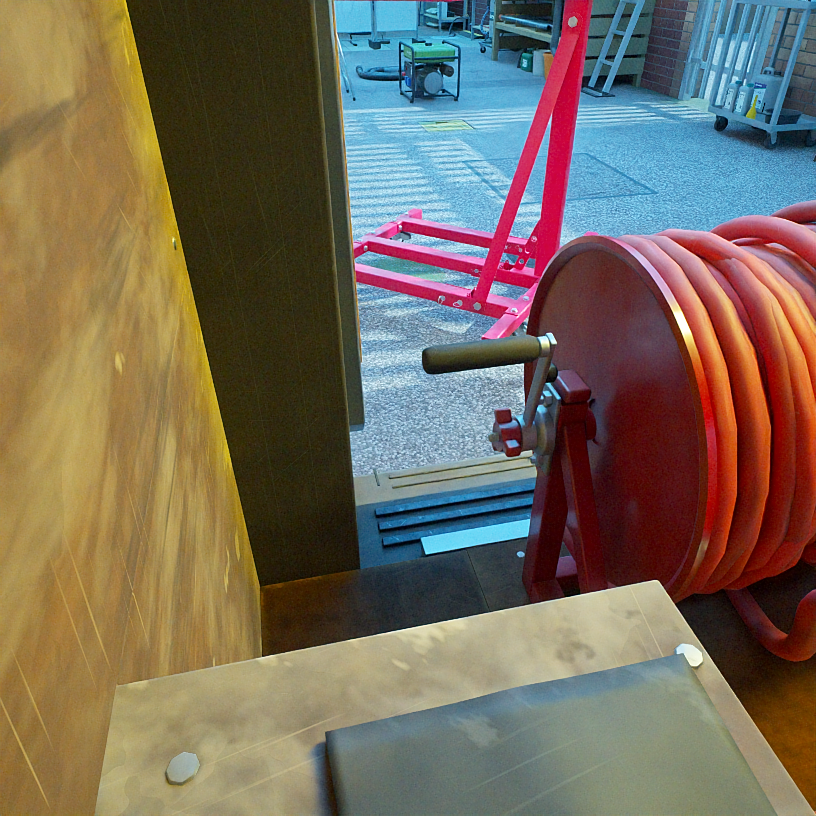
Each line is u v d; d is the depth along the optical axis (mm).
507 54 8491
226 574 434
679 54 5691
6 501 137
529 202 3403
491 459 928
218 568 404
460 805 158
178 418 340
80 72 240
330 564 650
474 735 172
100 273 231
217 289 458
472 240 2669
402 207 3349
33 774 133
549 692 181
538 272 2294
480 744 170
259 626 592
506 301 2133
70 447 178
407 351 2129
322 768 170
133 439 245
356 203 3409
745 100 4420
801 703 541
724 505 393
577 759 166
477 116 5231
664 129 4798
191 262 442
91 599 179
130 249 282
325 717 182
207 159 407
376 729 174
